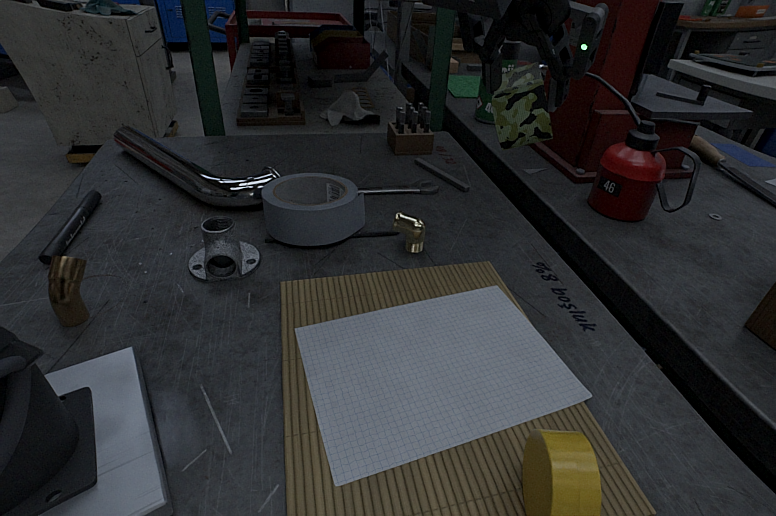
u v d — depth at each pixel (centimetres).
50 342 36.0
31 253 45.5
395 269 47.7
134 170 62.7
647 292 47.5
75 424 27.4
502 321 41.3
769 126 196.4
